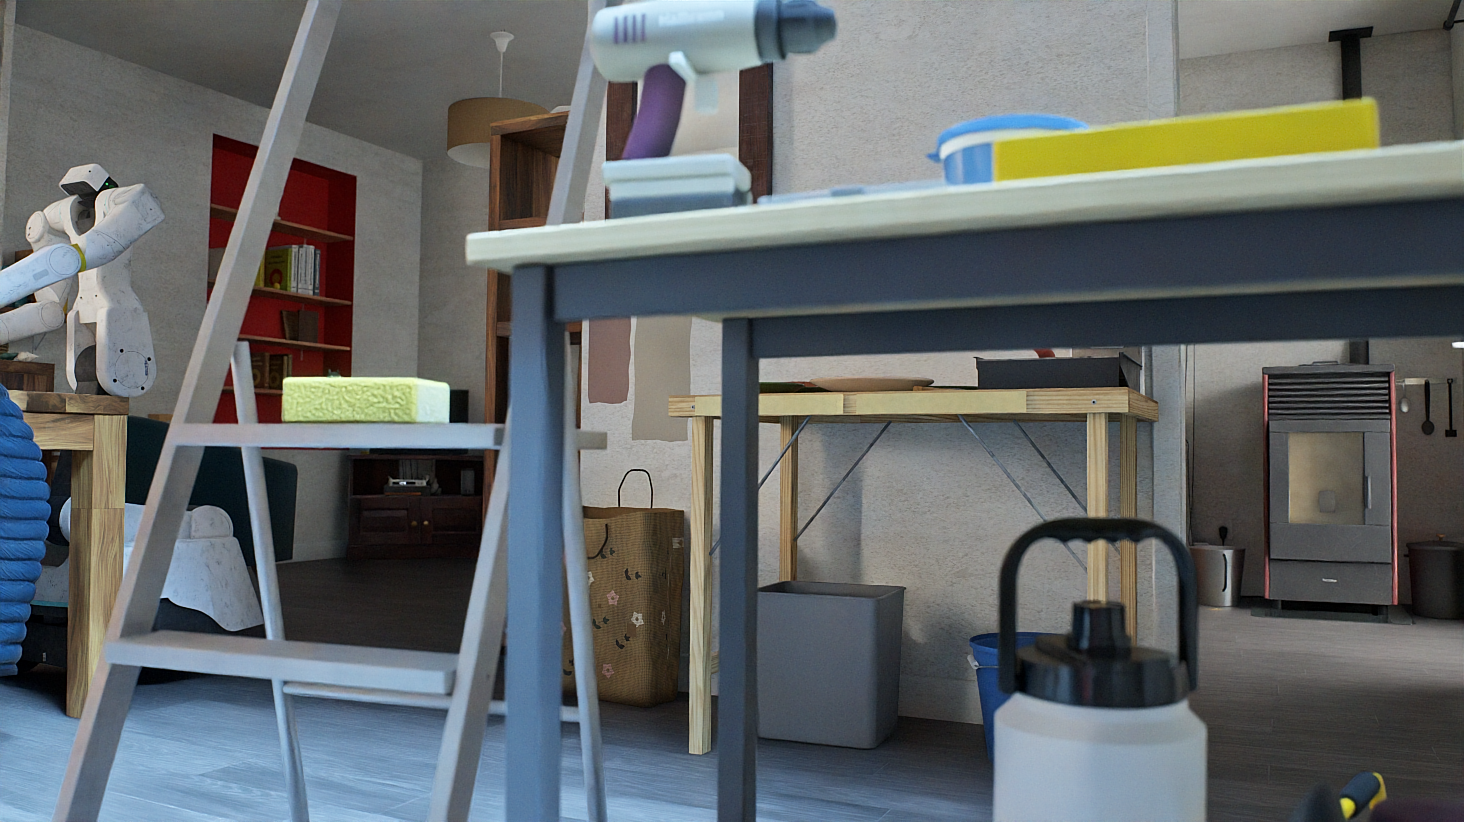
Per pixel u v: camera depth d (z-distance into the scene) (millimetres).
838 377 2336
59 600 2829
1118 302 1023
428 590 5150
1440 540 4467
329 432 1131
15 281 2675
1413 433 4868
